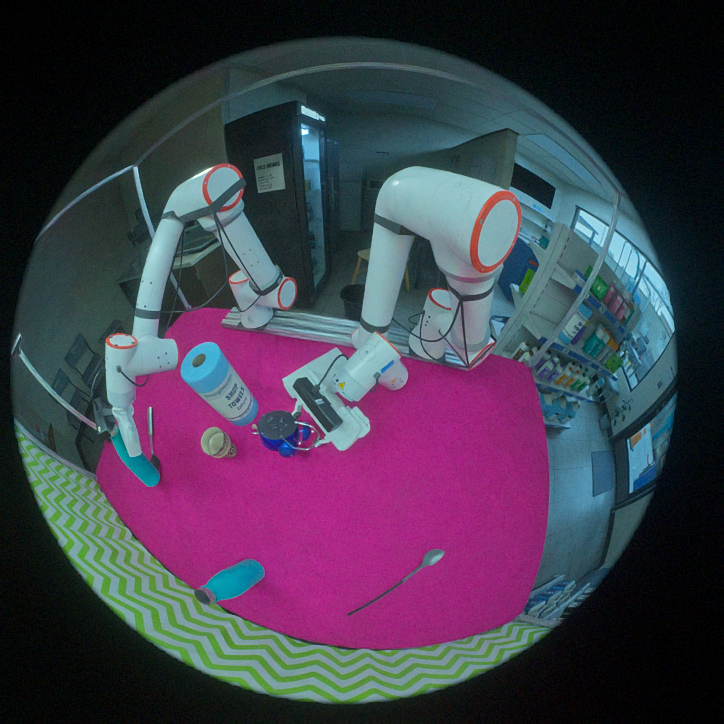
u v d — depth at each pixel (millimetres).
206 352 409
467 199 134
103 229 782
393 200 220
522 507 389
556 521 695
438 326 565
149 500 391
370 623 237
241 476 495
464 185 133
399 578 329
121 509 324
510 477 459
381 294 402
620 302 275
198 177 209
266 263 519
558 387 911
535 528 327
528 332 915
